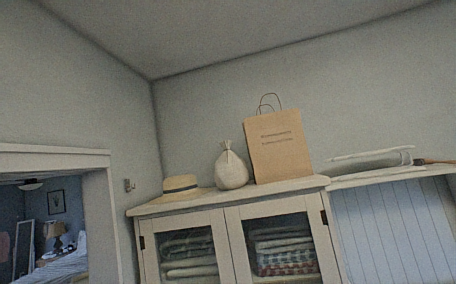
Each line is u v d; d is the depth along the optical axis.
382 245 0.996
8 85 0.535
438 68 1.033
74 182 4.959
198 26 0.886
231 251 0.736
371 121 1.061
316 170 1.086
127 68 1.074
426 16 1.062
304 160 0.840
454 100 1.010
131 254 0.829
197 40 0.979
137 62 1.066
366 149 1.054
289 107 1.137
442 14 1.051
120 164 0.872
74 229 4.851
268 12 0.881
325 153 1.085
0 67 0.529
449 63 1.027
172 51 1.028
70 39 0.753
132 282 0.807
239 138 1.170
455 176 0.933
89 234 0.781
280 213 0.719
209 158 1.189
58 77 0.672
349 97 1.089
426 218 0.977
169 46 0.984
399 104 1.046
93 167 0.716
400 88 1.052
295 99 1.135
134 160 0.974
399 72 1.059
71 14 0.724
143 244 0.792
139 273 0.854
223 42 1.032
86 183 0.802
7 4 0.581
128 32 0.847
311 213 0.702
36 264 4.931
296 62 1.151
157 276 0.774
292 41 1.141
